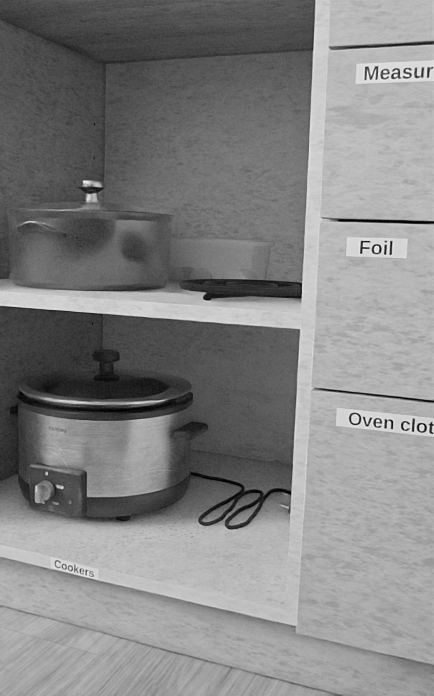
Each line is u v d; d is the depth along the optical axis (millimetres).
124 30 1198
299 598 825
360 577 794
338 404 778
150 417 1076
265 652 918
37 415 1083
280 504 1153
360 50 720
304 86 1302
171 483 1126
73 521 1098
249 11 1074
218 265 1411
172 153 1416
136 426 1069
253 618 918
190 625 955
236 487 1270
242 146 1361
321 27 751
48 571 1033
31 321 1303
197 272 1262
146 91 1419
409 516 764
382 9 707
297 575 844
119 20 1142
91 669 929
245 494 1231
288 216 1345
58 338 1385
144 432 1076
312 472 799
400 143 718
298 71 1302
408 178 720
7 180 1207
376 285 746
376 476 772
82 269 1005
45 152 1294
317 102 763
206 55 1351
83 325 1460
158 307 880
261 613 868
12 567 1057
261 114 1339
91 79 1404
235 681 913
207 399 1458
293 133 1321
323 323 772
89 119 1410
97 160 1450
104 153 1471
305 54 1293
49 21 1157
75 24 1171
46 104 1283
